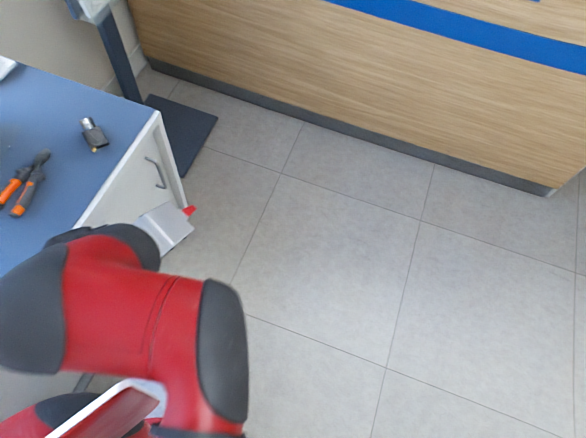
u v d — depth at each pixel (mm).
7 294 318
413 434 1368
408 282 1604
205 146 1815
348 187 1779
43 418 569
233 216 1671
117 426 477
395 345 1491
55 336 316
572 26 1217
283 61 1649
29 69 1147
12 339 314
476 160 1746
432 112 1615
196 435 304
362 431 1359
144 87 1935
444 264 1651
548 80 1364
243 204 1699
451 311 1566
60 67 1521
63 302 322
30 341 315
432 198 1788
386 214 1733
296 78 1698
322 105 1772
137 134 1081
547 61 1311
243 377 338
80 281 333
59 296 321
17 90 1112
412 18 1334
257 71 1738
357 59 1529
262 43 1612
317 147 1863
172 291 338
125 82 1568
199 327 323
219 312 335
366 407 1391
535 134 1548
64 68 1540
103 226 466
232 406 321
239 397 329
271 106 1918
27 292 319
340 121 1850
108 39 1405
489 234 1730
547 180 1713
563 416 1435
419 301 1573
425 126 1683
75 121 1083
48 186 993
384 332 1508
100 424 430
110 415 433
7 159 1017
